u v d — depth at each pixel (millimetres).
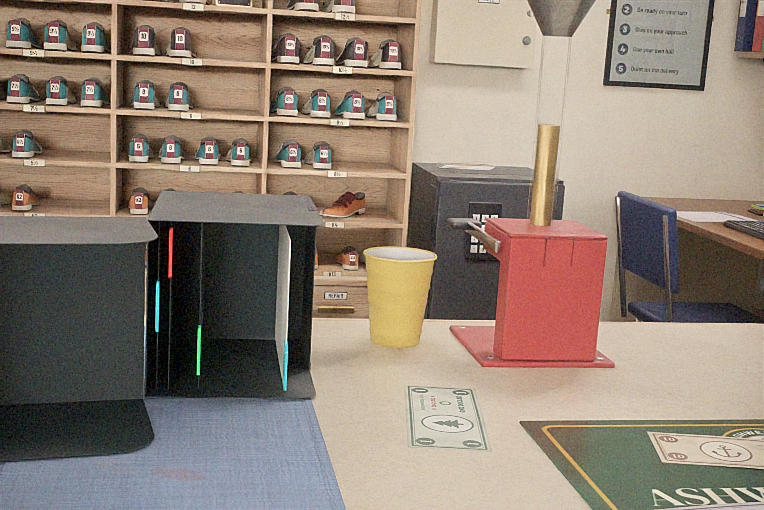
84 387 861
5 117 3716
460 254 3630
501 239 1045
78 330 851
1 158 3430
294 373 966
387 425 858
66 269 838
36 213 3472
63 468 733
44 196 3794
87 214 3512
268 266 1062
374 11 3863
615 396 968
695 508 722
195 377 938
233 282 1060
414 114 3975
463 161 4045
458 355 1071
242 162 3572
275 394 903
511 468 784
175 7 3419
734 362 1105
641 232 3373
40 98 3724
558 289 1033
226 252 1053
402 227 3701
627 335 1190
